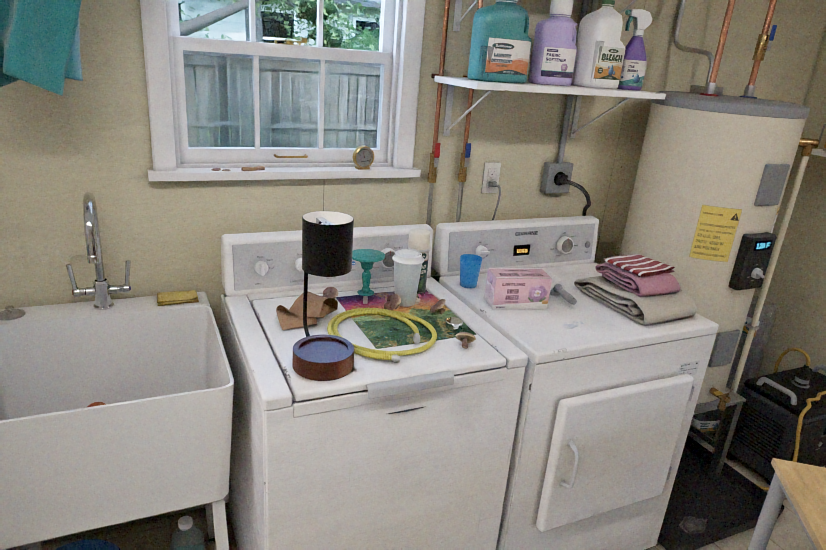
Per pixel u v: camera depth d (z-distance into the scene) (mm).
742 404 2455
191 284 1904
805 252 2839
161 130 1696
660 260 2171
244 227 1909
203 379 1855
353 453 1431
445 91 2028
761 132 1930
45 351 1648
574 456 1720
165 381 1813
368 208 2064
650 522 2090
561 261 2251
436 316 1731
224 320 1799
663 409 1817
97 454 1322
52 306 1710
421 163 2087
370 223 2088
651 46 2315
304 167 1937
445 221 2211
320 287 1875
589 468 1769
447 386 1476
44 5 1264
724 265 2093
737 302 2167
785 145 1971
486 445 1611
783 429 2464
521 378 1575
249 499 1611
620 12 2031
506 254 2137
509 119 2170
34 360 1643
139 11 1587
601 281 1953
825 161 2723
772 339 3025
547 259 2220
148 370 1781
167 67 1651
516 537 1807
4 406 1633
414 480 1546
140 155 1711
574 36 1918
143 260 1817
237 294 1771
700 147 1998
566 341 1650
